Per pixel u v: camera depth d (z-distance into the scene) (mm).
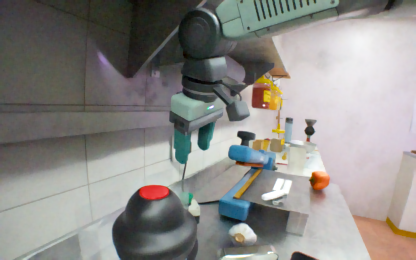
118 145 376
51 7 226
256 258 274
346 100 1978
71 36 259
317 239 411
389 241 1516
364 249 367
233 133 984
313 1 165
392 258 1305
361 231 1696
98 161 336
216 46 238
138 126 393
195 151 665
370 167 1907
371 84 1831
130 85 384
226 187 720
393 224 1682
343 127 2022
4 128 188
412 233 1543
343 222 479
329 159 2128
